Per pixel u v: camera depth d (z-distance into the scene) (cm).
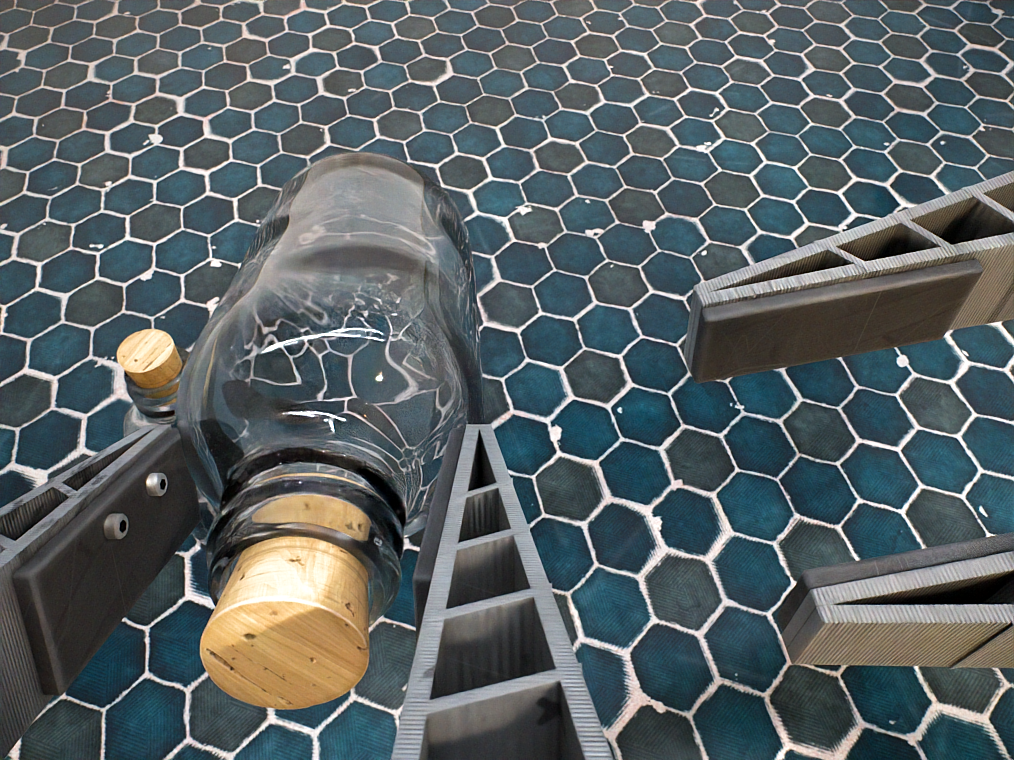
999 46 48.5
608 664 26.4
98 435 31.9
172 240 38.6
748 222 39.2
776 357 9.6
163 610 27.6
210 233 38.9
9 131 43.7
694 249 38.1
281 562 7.2
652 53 48.2
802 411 32.5
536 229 39.0
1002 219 9.1
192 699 25.8
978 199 9.2
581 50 48.4
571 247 38.2
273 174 41.5
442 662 5.7
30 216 39.6
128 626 27.2
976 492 30.2
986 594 7.4
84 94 45.8
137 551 8.5
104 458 8.8
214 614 6.9
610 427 32.0
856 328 9.4
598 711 25.5
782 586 28.0
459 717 5.0
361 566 7.8
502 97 45.5
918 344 34.6
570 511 29.8
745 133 43.5
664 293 36.4
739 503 30.0
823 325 9.2
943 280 8.8
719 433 31.9
